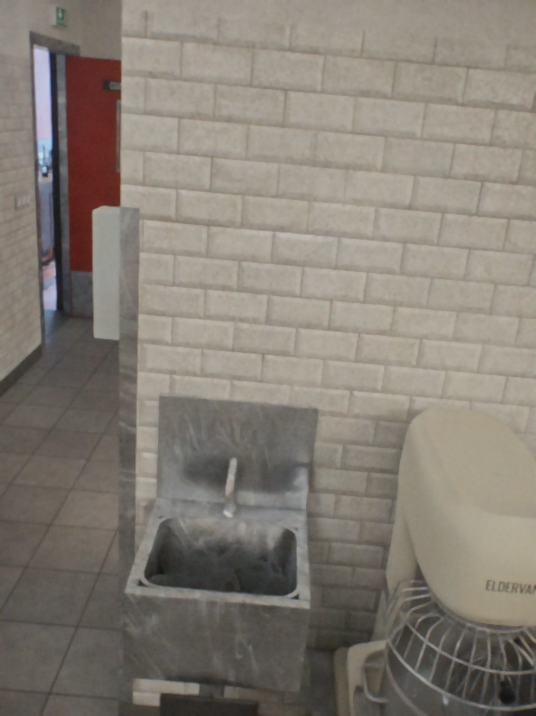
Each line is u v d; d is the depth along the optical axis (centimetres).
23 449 361.3
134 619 144.3
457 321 158.6
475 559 113.9
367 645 157.7
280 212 150.7
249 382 165.6
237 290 157.4
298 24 137.2
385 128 143.8
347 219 150.9
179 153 146.8
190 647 146.6
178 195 150.0
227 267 155.5
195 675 149.4
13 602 253.8
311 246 153.3
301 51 139.0
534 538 113.0
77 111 517.6
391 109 142.4
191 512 171.3
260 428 168.2
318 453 172.1
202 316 159.9
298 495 174.8
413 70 139.6
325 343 161.4
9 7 383.4
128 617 144.2
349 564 183.9
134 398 167.7
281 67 140.1
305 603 143.2
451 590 117.9
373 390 165.4
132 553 184.3
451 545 116.7
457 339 160.2
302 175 147.8
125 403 168.2
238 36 138.3
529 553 112.6
